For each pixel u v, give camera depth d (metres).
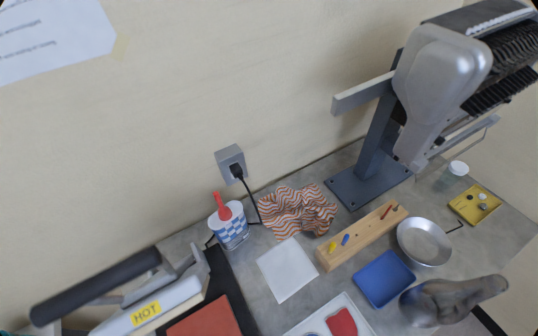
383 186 0.815
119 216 0.619
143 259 0.259
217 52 0.456
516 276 0.963
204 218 0.831
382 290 0.622
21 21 0.295
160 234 0.765
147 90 0.438
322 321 0.589
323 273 0.663
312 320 0.592
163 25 0.381
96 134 0.445
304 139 0.811
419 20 0.690
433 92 0.359
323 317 0.594
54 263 0.615
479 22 0.357
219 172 0.704
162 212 0.696
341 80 0.698
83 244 0.622
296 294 0.634
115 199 0.574
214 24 0.419
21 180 0.432
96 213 0.574
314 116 0.752
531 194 0.796
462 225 0.718
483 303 1.174
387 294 0.615
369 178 0.840
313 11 0.499
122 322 0.313
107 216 0.598
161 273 0.437
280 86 0.596
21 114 0.364
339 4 0.519
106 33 0.350
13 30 0.296
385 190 0.805
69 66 0.355
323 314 0.598
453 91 0.339
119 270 0.252
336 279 0.650
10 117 0.359
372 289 0.625
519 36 0.364
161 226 0.739
